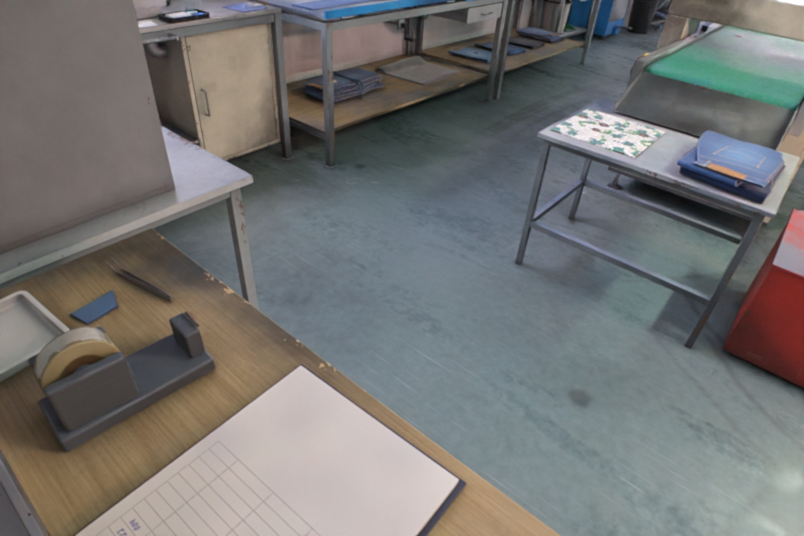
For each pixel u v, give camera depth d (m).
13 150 0.730
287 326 1.819
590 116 2.010
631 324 1.931
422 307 1.944
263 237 2.261
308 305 1.916
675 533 1.284
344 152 3.022
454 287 2.052
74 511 0.420
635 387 1.678
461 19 3.266
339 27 2.462
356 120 2.912
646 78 2.129
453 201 2.618
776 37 2.977
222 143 2.567
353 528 0.417
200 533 0.405
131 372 0.522
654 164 1.682
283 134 2.812
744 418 1.594
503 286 2.075
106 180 0.858
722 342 1.876
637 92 2.094
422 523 0.423
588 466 1.432
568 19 6.237
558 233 2.003
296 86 3.342
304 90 3.136
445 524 0.433
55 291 0.642
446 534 0.426
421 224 2.422
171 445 0.478
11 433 0.475
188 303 0.639
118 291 0.649
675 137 1.898
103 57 0.770
